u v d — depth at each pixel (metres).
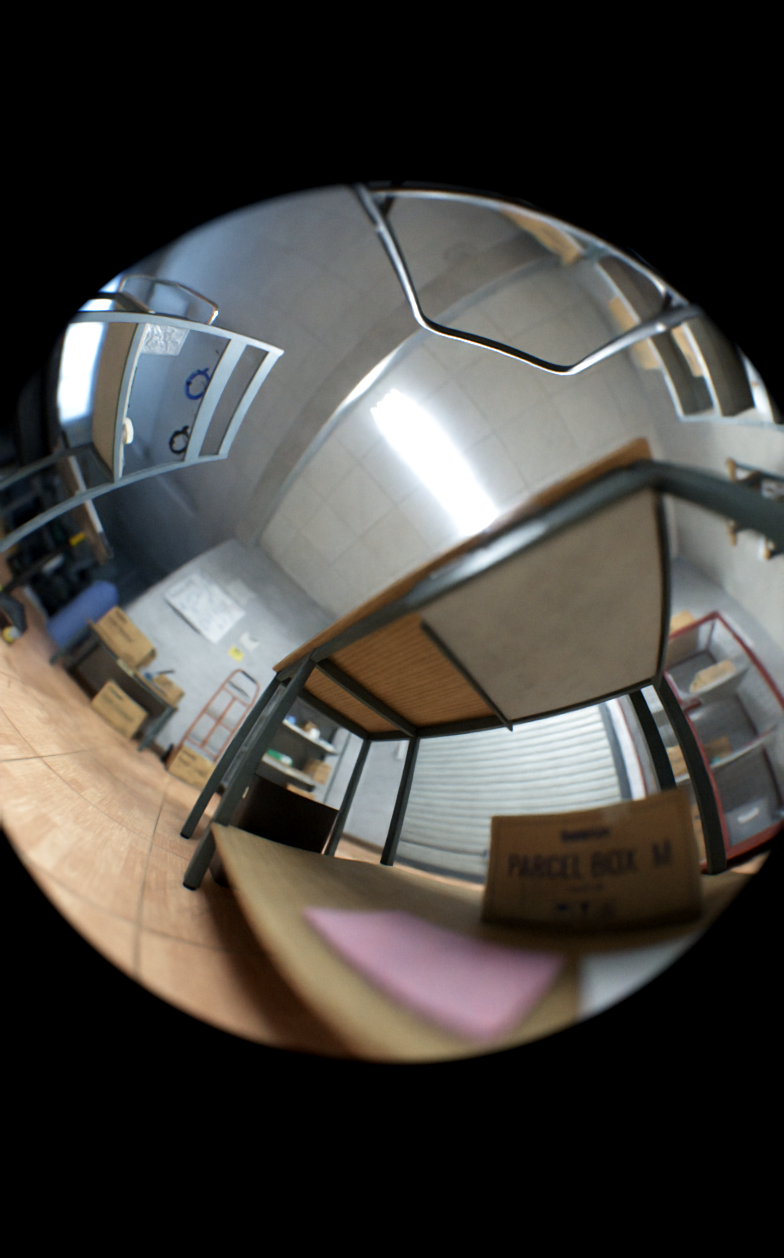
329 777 2.359
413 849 1.536
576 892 0.152
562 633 0.391
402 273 0.152
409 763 0.908
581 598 0.334
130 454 2.054
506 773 1.604
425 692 0.816
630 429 1.011
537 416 1.287
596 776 1.085
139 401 1.408
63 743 0.248
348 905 0.212
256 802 0.480
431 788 1.955
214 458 0.855
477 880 1.046
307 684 1.030
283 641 2.678
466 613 0.423
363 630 0.599
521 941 0.115
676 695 0.745
